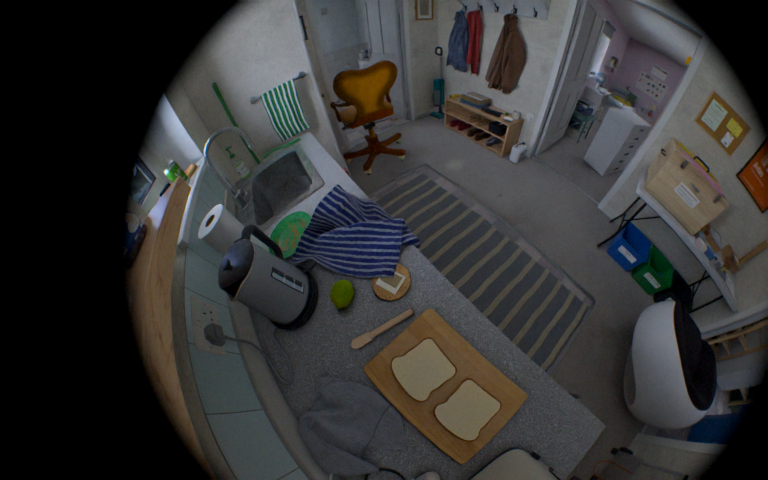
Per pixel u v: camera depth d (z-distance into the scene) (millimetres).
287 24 418
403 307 460
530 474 198
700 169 640
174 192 118
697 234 862
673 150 747
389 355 386
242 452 116
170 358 50
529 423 338
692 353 790
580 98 2855
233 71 392
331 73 2767
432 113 2677
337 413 298
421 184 1914
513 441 318
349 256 512
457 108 2380
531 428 332
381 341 418
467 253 1568
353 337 416
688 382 534
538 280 1481
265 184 775
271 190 823
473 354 396
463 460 282
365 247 513
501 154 2163
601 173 2179
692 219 825
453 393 345
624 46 2378
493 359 411
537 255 1594
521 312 1359
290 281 367
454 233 1651
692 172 686
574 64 1326
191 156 362
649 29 1097
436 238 1621
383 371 368
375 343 415
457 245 1598
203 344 188
